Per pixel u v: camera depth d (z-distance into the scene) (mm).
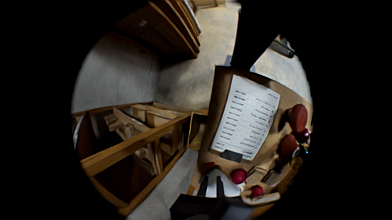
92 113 395
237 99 221
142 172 459
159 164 441
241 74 200
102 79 433
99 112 494
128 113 958
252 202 220
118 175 315
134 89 963
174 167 635
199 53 1008
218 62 944
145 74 1065
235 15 466
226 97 236
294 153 80
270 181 157
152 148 385
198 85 1141
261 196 172
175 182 475
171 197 335
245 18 103
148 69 1081
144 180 394
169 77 1303
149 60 1016
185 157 801
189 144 875
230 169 279
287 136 136
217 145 278
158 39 633
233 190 175
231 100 229
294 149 84
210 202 66
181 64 1164
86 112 284
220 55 901
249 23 121
